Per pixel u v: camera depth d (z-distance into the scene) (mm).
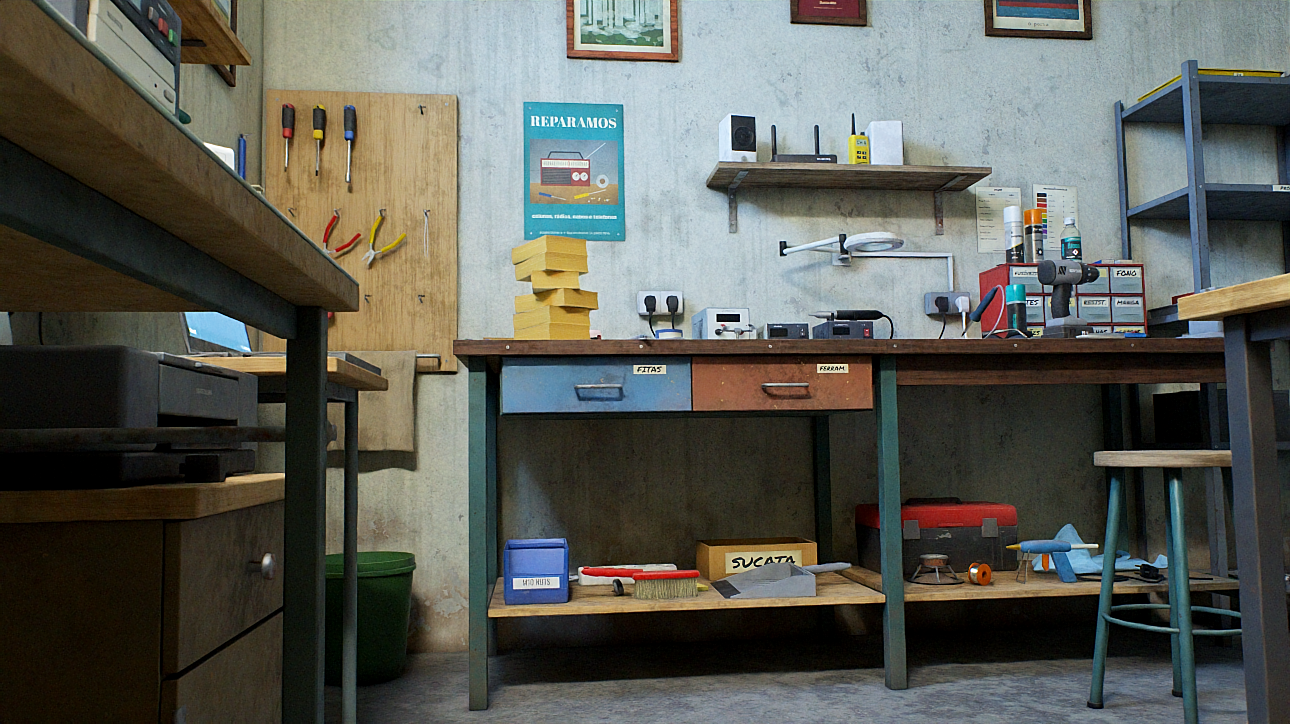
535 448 2713
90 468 894
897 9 2950
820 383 2184
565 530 2705
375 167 2700
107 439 863
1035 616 2857
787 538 2665
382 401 2596
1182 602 1820
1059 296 2408
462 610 2654
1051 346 2228
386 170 2703
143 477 944
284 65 2708
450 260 2706
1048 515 2886
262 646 1158
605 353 2098
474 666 2058
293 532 807
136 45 728
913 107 2932
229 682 1034
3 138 370
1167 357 2317
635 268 2788
